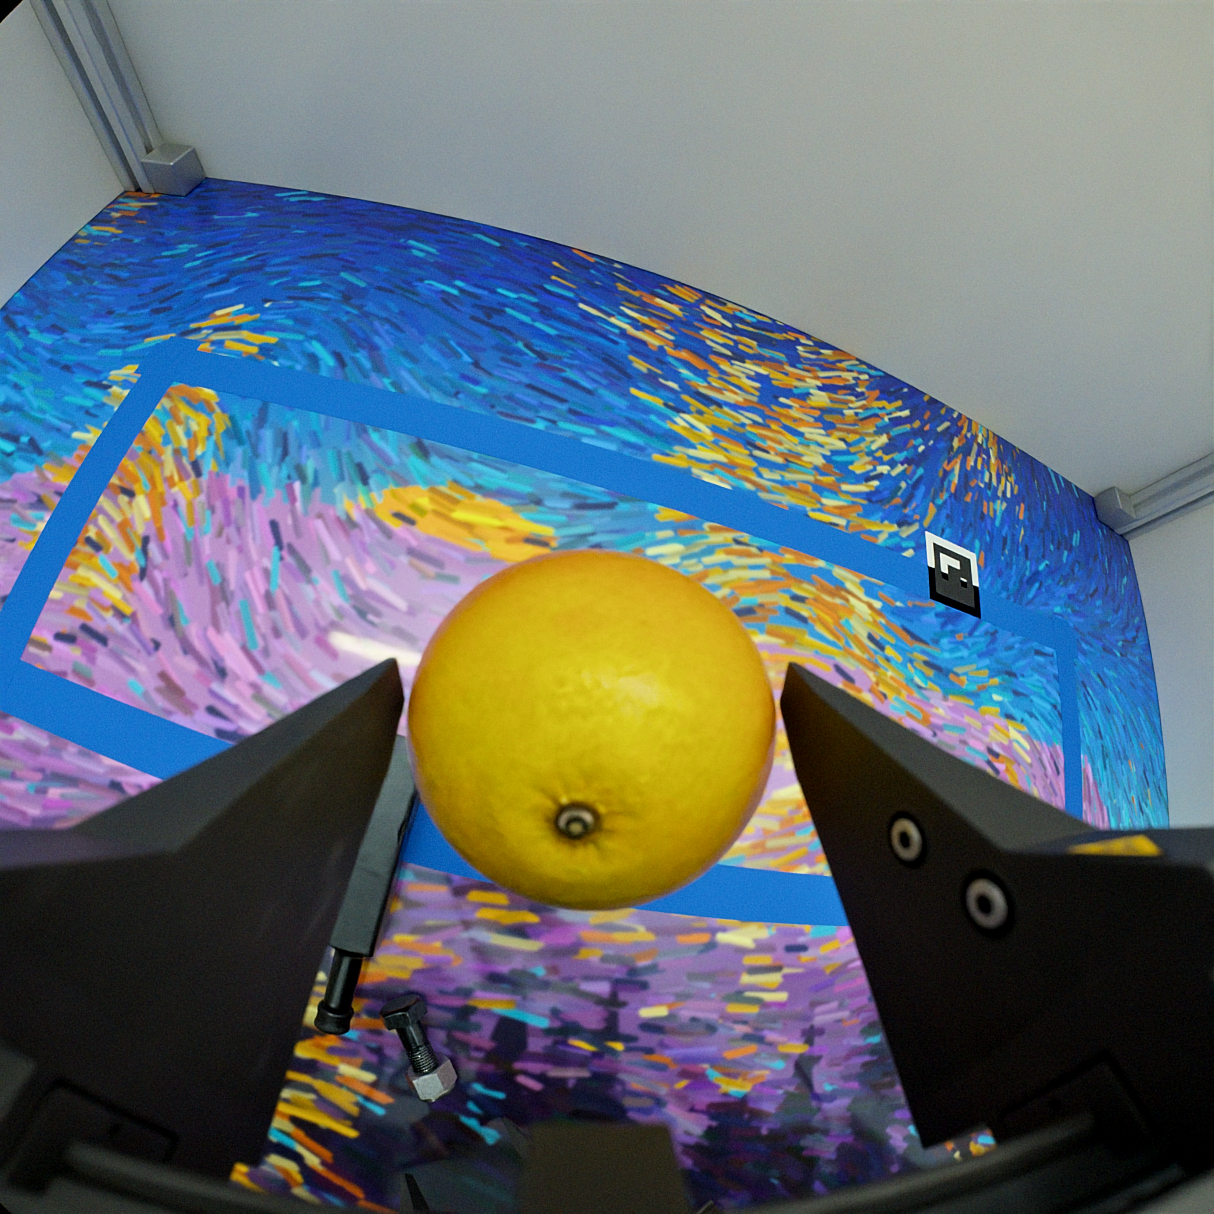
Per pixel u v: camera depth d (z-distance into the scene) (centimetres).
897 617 37.8
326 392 31.7
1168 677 45.5
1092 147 23.1
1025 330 38.2
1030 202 28.2
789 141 29.9
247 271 33.3
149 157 30.6
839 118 27.4
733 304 45.0
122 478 26.1
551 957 24.8
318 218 36.8
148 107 28.4
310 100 29.6
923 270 36.6
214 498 27.5
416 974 22.8
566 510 33.4
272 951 5.3
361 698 7.8
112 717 22.2
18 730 20.1
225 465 28.3
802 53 24.0
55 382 26.3
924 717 35.6
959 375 45.4
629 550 33.6
